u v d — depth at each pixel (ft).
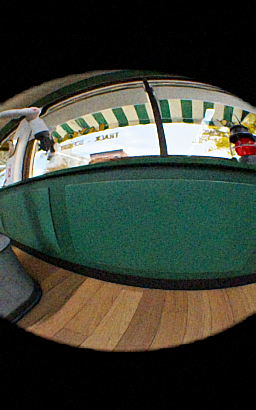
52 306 0.740
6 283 0.531
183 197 0.914
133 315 0.732
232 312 0.407
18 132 3.415
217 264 0.916
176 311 0.722
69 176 1.207
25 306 0.536
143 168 0.972
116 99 2.184
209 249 0.923
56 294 0.984
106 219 1.160
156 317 0.671
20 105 2.463
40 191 1.376
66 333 0.336
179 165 0.878
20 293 0.608
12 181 3.892
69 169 1.114
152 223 1.037
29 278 0.925
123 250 1.186
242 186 0.722
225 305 0.583
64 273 1.509
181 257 1.022
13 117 0.671
